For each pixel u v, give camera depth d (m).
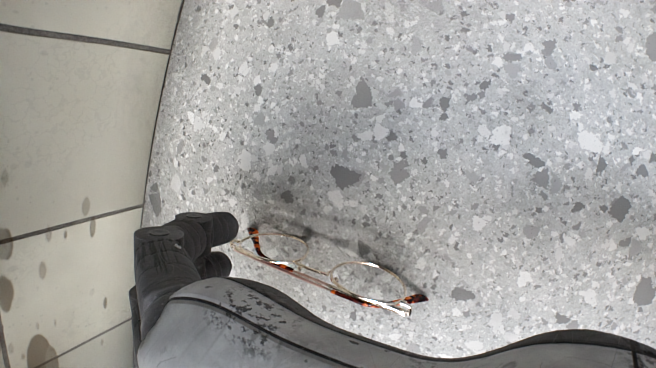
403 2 0.197
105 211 0.283
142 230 0.126
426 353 0.228
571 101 0.168
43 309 0.249
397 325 0.234
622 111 0.156
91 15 0.200
